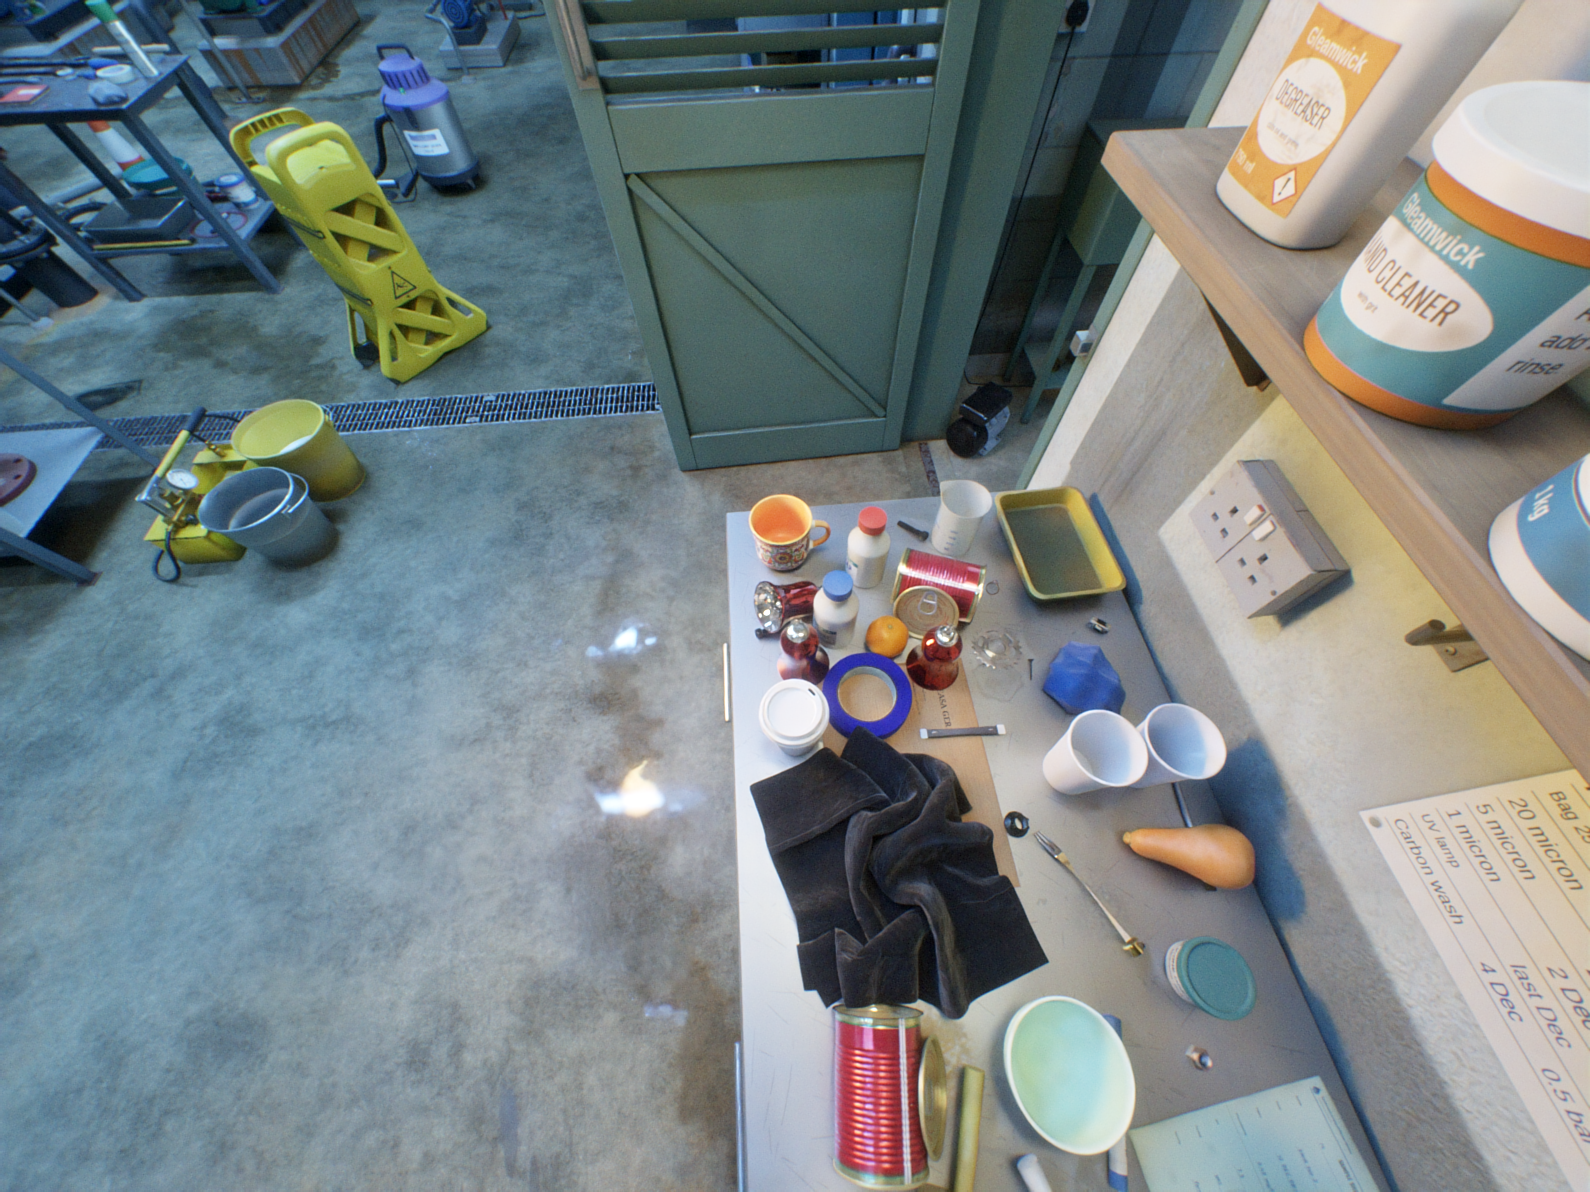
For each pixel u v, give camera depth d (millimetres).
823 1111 531
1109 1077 503
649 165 1262
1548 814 380
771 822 656
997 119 1309
